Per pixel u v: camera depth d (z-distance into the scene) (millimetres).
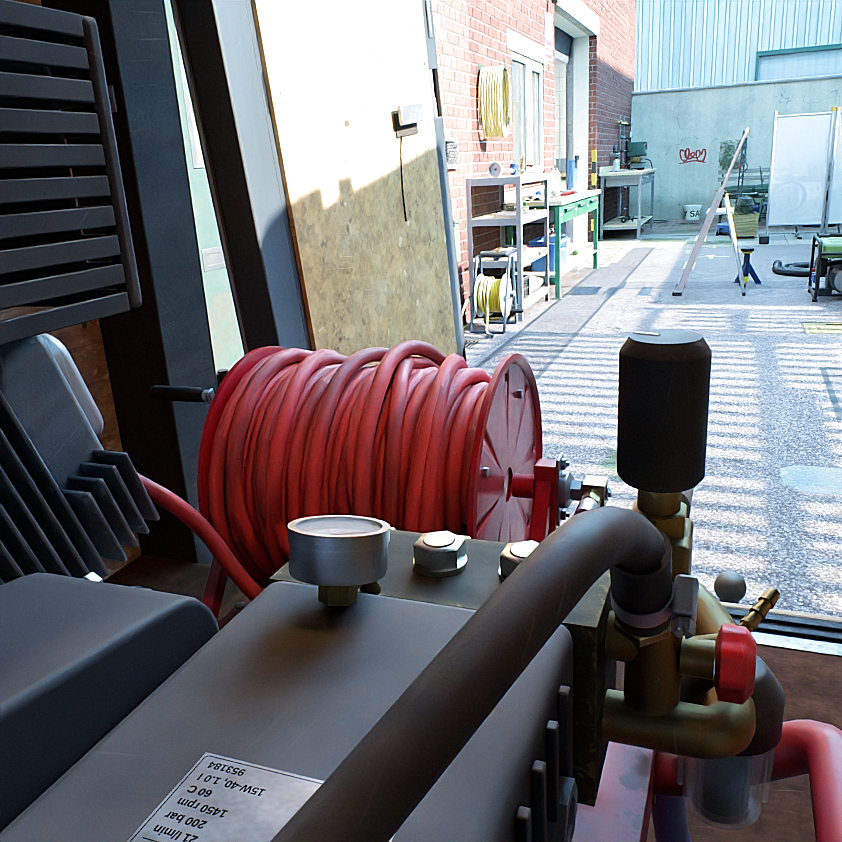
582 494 880
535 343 5126
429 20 1816
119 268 406
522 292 5791
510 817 229
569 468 3028
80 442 463
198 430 1210
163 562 1234
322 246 1430
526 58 7100
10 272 345
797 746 415
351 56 1490
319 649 304
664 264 8414
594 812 423
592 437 3348
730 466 2959
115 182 399
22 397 423
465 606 349
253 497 899
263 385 926
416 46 1749
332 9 1420
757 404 3655
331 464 863
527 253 6151
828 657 915
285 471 885
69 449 455
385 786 153
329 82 1423
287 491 881
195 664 299
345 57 1470
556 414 3677
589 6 9626
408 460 839
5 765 234
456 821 221
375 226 1614
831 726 413
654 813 712
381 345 1667
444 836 216
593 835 409
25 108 360
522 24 6842
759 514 2559
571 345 5014
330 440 868
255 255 1284
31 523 407
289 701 275
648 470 318
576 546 199
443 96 5166
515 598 184
